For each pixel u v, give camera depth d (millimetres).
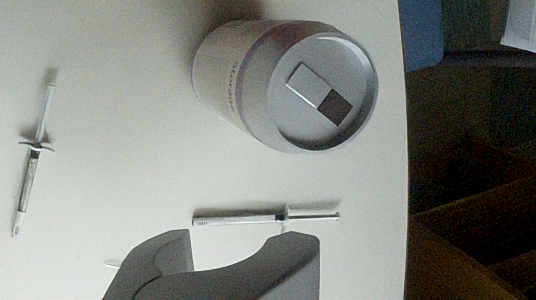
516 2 360
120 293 201
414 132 974
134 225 349
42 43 290
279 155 314
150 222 347
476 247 815
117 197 339
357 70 178
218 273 194
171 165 324
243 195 331
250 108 199
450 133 963
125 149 321
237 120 222
